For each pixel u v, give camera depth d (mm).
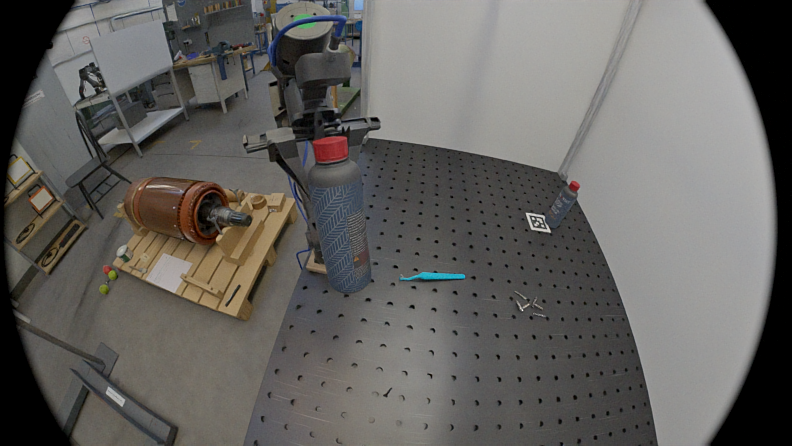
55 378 586
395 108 947
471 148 1027
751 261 196
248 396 892
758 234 185
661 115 442
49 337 484
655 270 460
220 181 1901
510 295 583
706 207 316
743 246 217
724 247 262
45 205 961
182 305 1134
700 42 259
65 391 573
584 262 666
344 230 254
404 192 821
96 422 558
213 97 2751
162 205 1007
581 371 438
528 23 614
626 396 377
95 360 719
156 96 2926
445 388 431
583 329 513
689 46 295
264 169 2035
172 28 2349
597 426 343
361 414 389
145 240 1253
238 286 1126
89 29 2371
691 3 241
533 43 661
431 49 755
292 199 1606
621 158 631
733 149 237
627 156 601
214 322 1107
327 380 428
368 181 849
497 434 362
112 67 1416
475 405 415
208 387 876
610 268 649
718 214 283
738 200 232
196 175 1952
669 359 345
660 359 372
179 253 1226
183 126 2728
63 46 1973
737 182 233
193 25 2392
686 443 210
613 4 465
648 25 410
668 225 432
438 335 509
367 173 880
